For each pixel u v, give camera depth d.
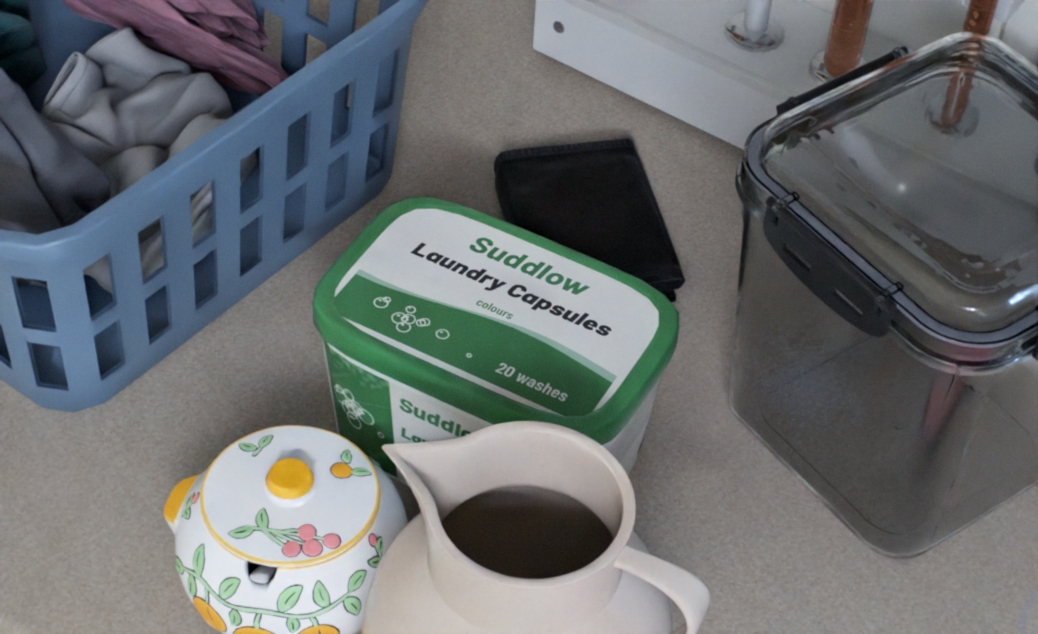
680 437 1.090
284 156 1.087
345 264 1.018
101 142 1.171
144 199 0.985
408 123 1.256
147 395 1.091
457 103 1.272
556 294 1.013
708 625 1.006
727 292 1.168
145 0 1.195
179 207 1.029
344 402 1.035
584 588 0.826
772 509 1.059
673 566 0.836
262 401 1.092
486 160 1.236
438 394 0.977
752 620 1.010
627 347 0.990
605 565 0.821
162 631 0.987
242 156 1.051
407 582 0.868
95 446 1.065
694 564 1.032
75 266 0.986
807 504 1.063
